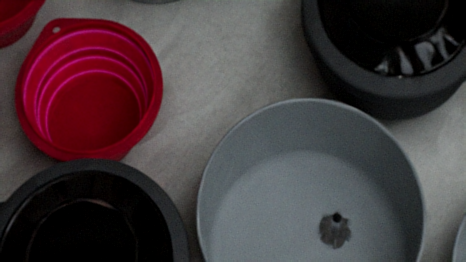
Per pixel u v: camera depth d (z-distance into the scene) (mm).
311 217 1102
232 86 1179
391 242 1089
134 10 1224
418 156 1139
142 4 1228
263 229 1097
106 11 1224
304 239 1092
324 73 1125
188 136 1152
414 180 1041
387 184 1096
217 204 1095
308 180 1121
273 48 1200
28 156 1143
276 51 1198
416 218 1044
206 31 1211
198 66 1191
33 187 1033
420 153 1141
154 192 1031
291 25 1213
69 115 1161
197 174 1132
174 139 1151
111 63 1169
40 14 1223
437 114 1161
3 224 1016
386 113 1113
